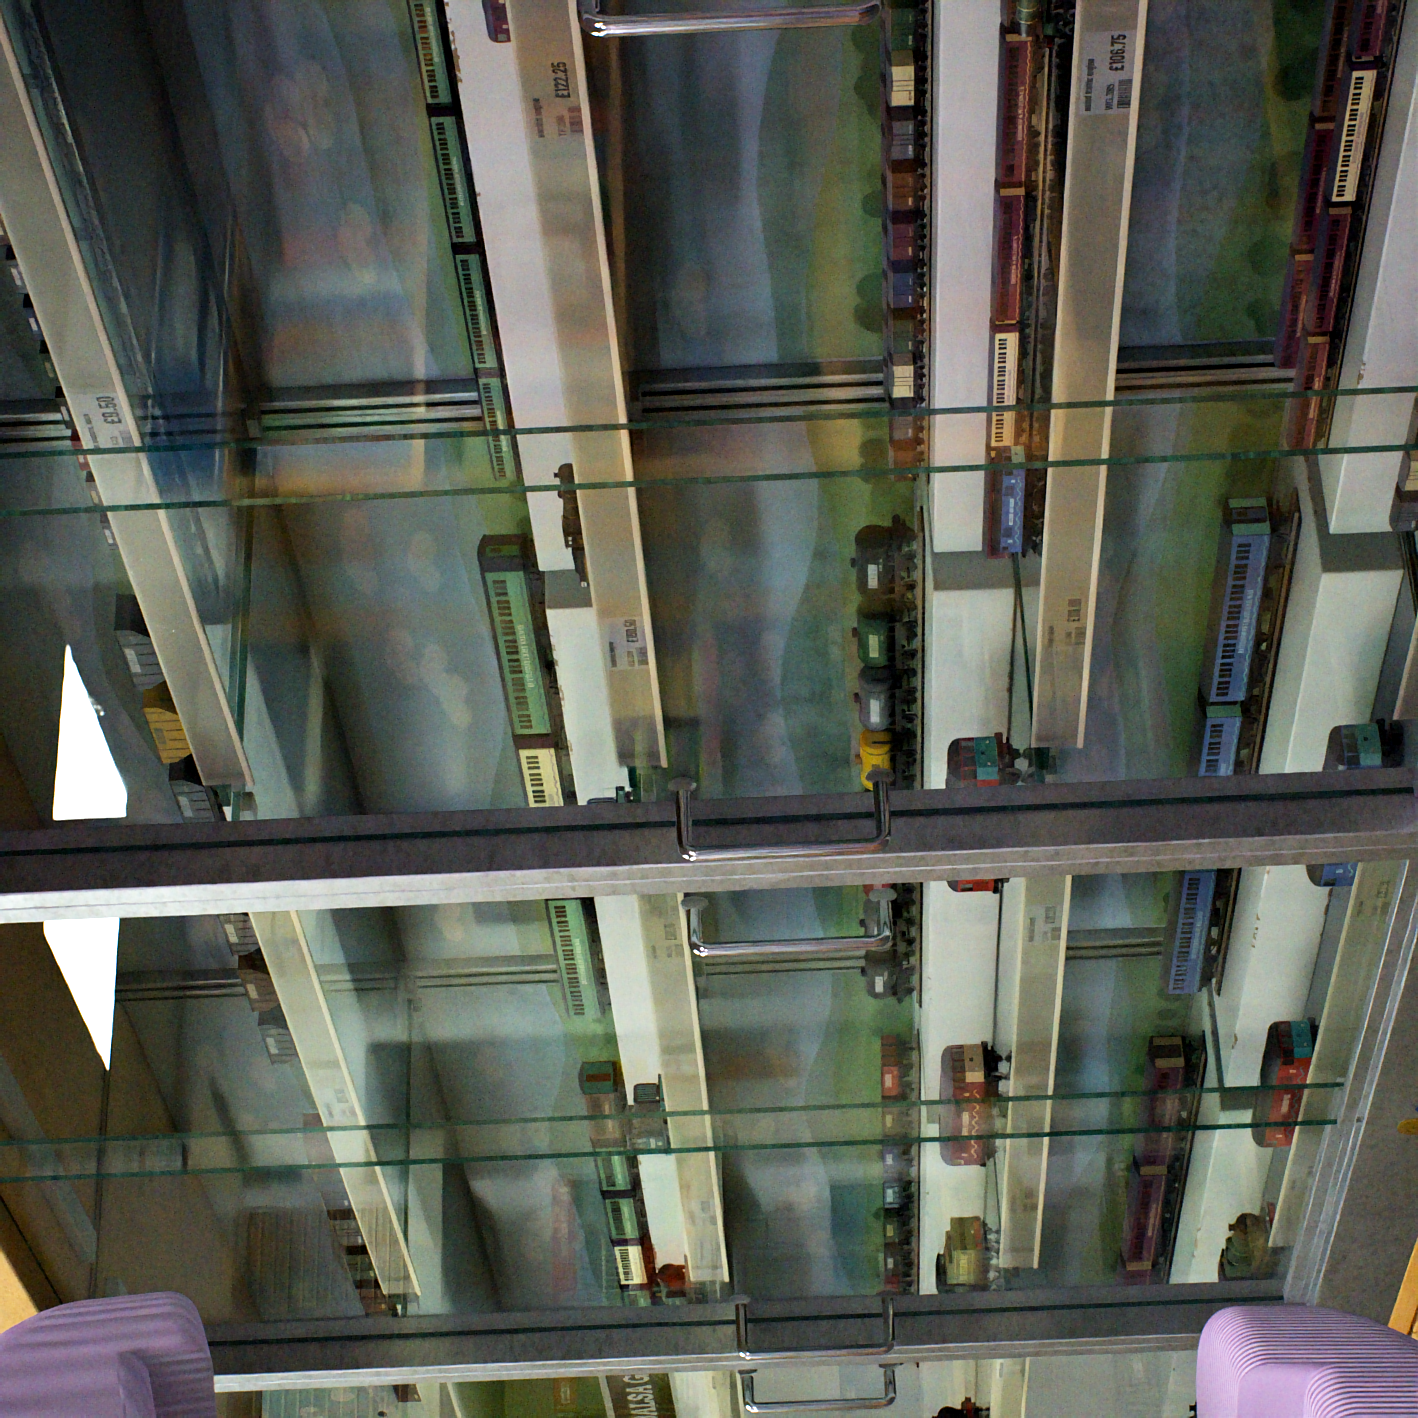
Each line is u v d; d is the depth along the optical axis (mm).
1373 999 2446
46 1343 114
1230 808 2234
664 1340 3009
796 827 2240
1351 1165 2690
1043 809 2238
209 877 2237
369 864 2238
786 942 2286
